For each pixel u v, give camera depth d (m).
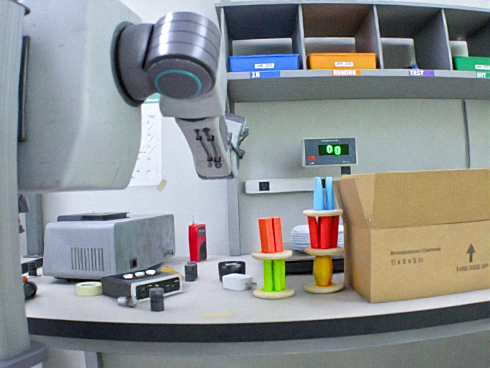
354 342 0.684
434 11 1.142
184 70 0.532
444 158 1.400
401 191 0.683
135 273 0.853
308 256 0.998
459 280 0.699
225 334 0.646
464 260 0.700
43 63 0.499
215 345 0.695
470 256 0.699
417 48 1.350
